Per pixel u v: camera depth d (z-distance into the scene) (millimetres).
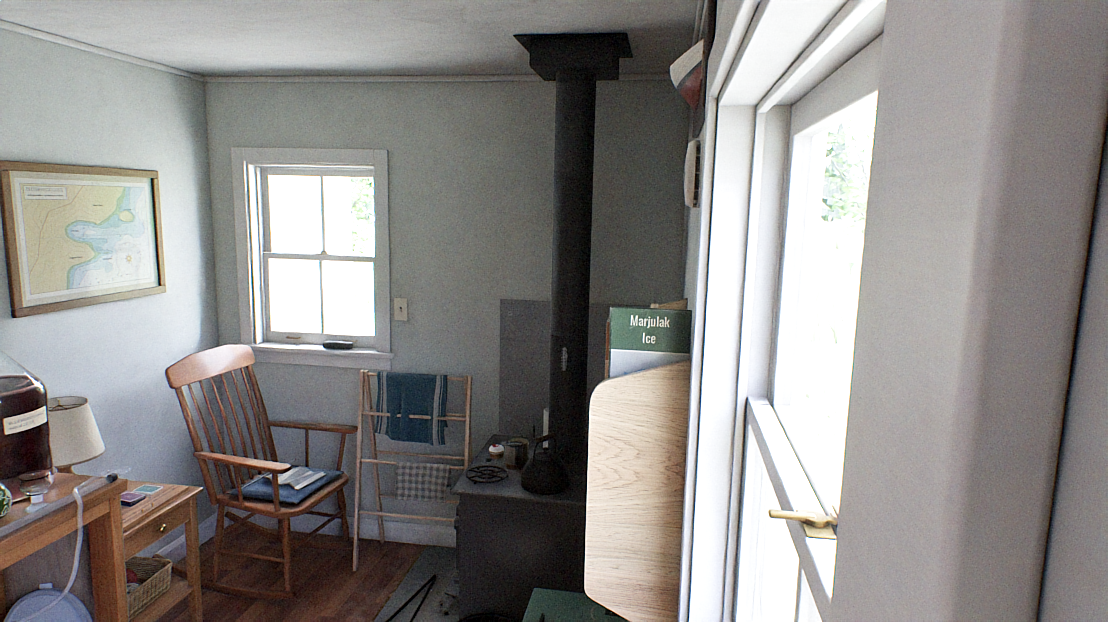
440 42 2598
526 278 3368
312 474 3299
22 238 2560
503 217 3342
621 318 1295
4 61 2475
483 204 3350
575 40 2459
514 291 3388
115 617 2362
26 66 2557
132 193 3060
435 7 2127
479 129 3298
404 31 2441
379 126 3380
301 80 3396
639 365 1303
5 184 2474
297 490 3163
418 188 3393
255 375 3702
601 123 3197
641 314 1288
